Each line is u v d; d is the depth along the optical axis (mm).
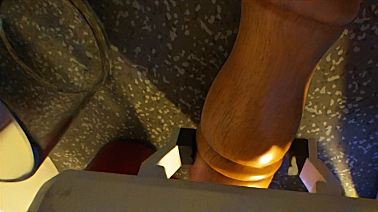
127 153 211
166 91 184
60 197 129
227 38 152
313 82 163
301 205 128
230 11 141
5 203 225
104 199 129
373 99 164
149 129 212
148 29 155
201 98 184
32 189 251
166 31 154
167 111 197
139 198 129
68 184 133
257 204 128
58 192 130
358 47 144
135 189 132
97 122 216
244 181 161
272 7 97
